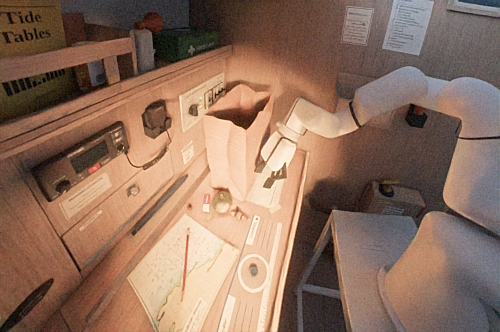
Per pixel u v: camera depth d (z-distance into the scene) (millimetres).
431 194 721
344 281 371
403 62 652
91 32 460
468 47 555
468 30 544
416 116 629
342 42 715
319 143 860
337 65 744
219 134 556
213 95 822
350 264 407
